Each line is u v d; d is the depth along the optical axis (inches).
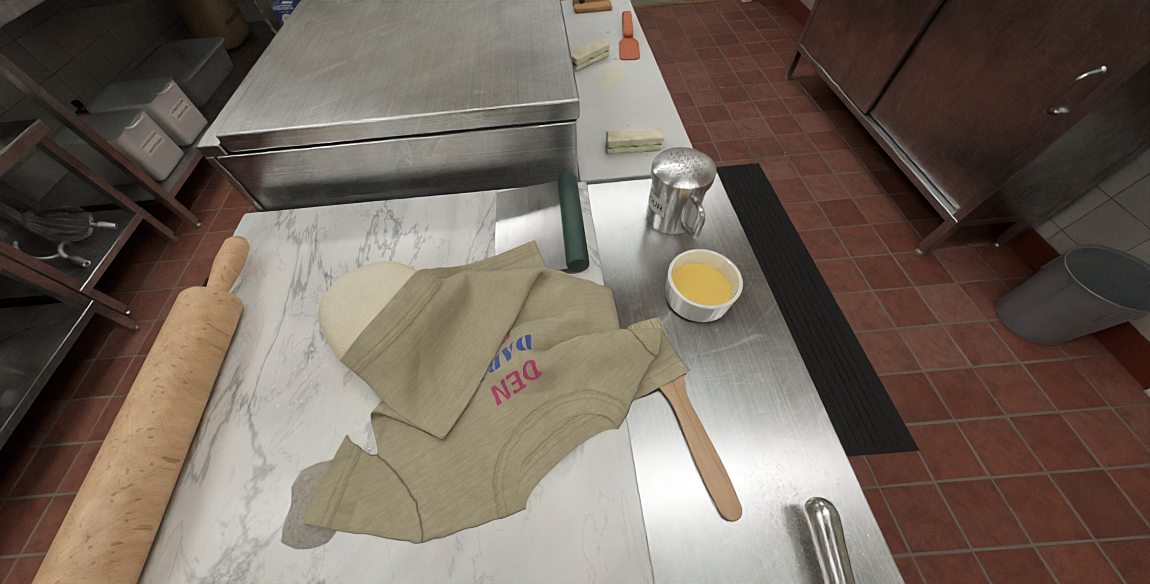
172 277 67.48
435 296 15.56
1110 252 46.85
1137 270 45.86
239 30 98.23
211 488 13.98
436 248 19.67
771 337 16.90
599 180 23.89
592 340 15.63
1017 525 40.77
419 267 19.05
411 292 15.17
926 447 45.41
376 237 20.36
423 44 23.44
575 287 16.96
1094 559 38.86
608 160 24.71
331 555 12.61
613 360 15.39
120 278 68.13
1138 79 37.05
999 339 52.06
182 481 14.18
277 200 23.03
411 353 14.63
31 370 49.84
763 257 61.61
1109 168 46.88
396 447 14.26
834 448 14.31
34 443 52.51
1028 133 45.77
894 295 56.70
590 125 26.88
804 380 15.77
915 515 41.79
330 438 14.70
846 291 57.54
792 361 16.24
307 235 20.76
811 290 57.73
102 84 82.12
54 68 74.23
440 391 15.16
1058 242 54.36
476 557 12.33
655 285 18.77
